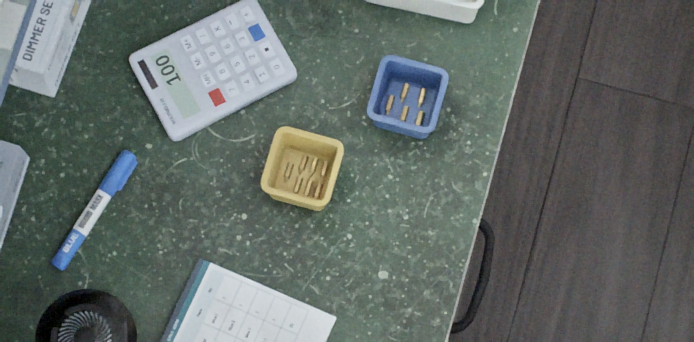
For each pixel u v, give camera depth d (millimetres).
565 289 2787
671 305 2780
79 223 1915
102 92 1968
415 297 1909
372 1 1984
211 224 1930
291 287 1912
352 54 1978
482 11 1990
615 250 2803
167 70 1954
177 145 1952
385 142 1952
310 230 1928
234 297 1901
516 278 2792
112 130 1957
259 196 1937
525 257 2800
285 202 1936
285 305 1899
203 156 1949
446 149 1950
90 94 1967
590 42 2890
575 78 2875
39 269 1918
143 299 1909
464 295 2785
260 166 1946
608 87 2871
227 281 1906
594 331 2770
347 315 1904
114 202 1936
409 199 1936
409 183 1941
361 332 1899
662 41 2890
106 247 1924
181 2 1994
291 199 1889
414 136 1945
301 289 1911
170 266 1918
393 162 1947
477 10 1991
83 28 1987
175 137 1939
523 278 2793
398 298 1908
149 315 1905
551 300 2783
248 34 1970
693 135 2850
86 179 1943
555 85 2872
